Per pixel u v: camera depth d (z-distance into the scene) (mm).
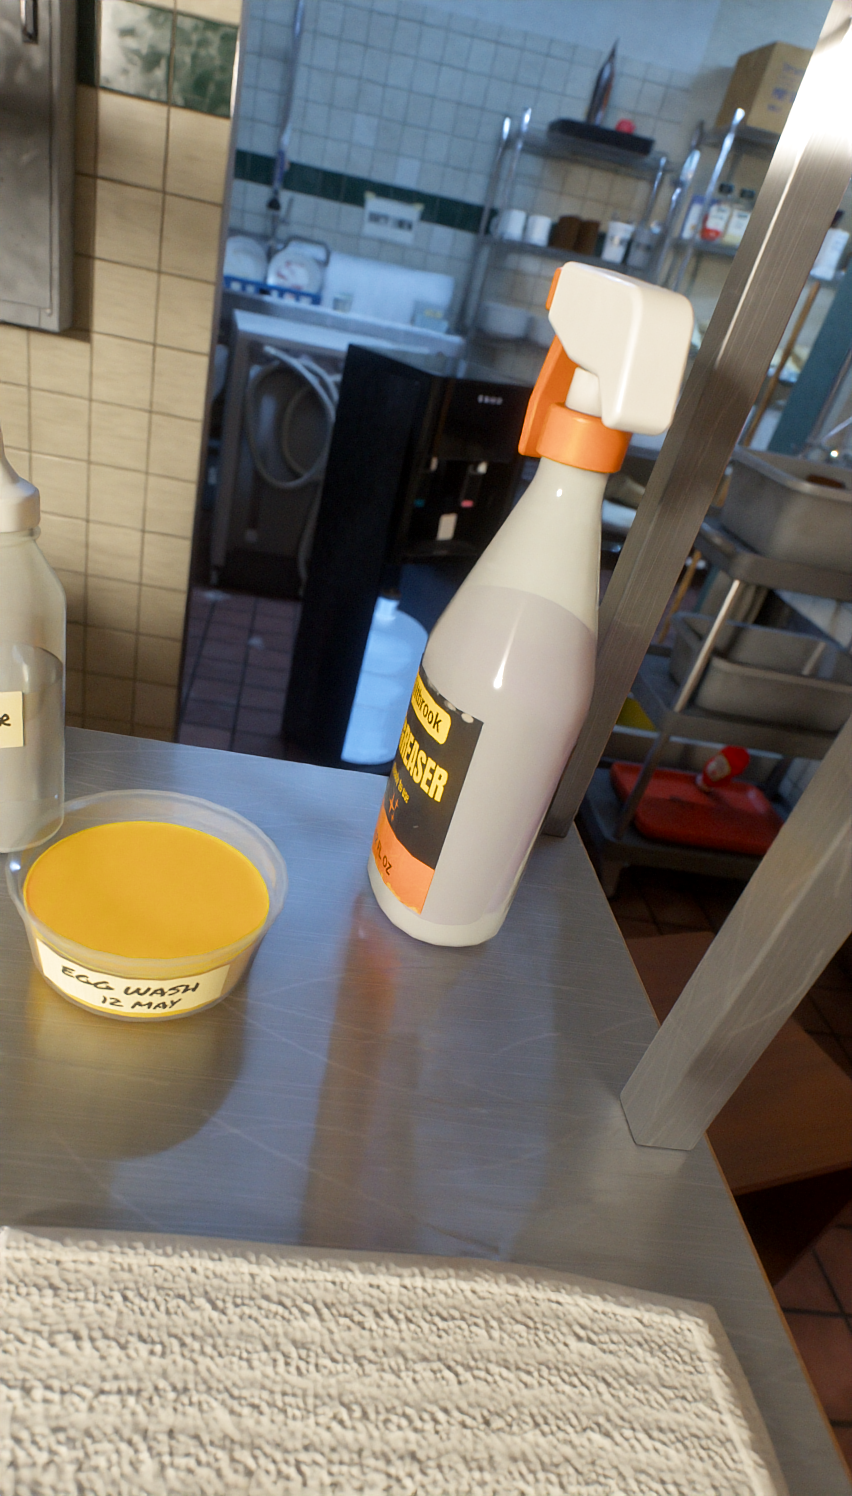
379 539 1950
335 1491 227
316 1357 252
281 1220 292
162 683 1872
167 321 1474
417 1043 368
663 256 3650
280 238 3977
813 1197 1193
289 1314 261
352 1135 325
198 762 520
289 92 3373
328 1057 353
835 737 1866
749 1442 255
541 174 3840
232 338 3263
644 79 3653
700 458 398
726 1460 250
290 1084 339
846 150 333
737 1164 1002
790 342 2491
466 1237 299
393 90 3673
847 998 1946
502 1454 241
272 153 3796
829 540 1601
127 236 1404
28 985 355
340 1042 361
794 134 338
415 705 391
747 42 3585
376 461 1907
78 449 1594
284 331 2996
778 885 280
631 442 4112
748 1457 252
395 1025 374
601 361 294
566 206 3908
